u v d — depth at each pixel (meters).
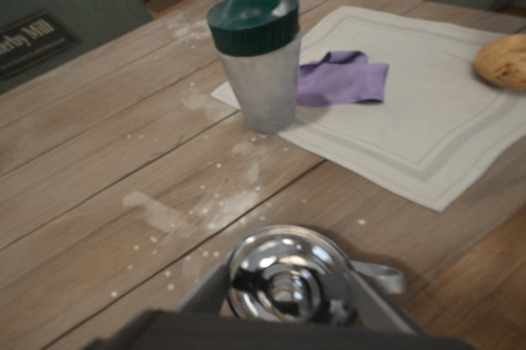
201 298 0.076
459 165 0.197
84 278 0.210
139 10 1.234
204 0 0.495
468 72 0.250
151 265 0.204
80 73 0.426
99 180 0.272
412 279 0.162
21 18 0.997
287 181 0.223
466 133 0.212
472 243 0.167
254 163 0.242
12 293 0.216
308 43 0.334
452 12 0.311
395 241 0.177
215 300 0.087
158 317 0.053
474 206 0.179
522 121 0.207
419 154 0.210
